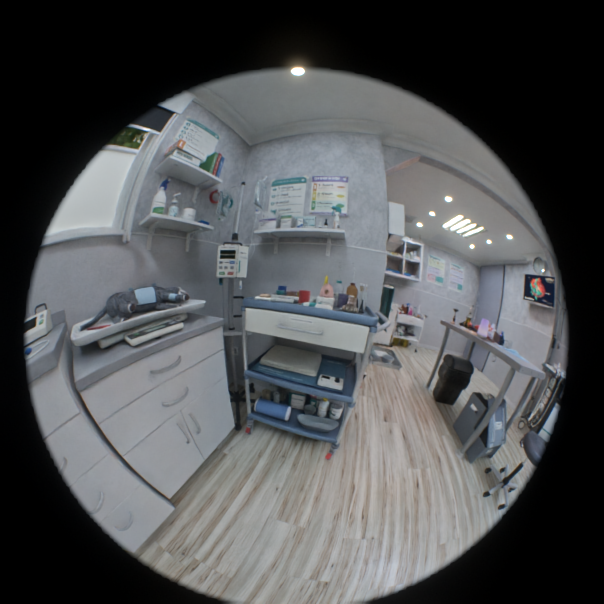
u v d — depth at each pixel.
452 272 2.409
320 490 0.647
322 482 0.697
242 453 0.839
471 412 0.773
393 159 0.598
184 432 0.494
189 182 0.549
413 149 0.460
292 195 0.874
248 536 0.353
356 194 0.760
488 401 0.610
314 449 0.929
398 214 0.732
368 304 0.970
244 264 0.796
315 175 0.780
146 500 0.215
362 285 0.866
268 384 1.408
